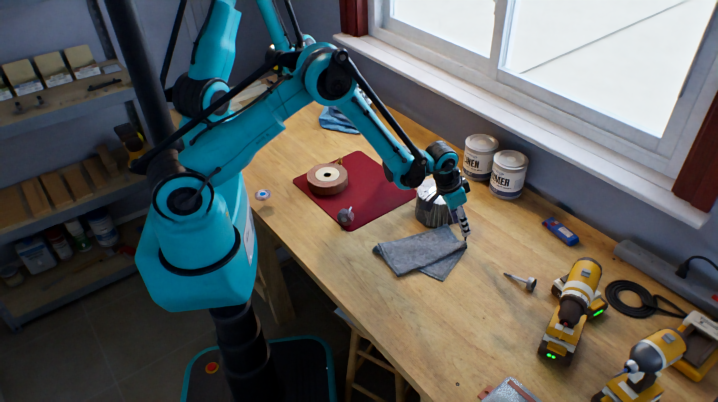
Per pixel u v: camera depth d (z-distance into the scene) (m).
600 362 1.177
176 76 2.543
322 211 1.611
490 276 1.387
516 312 1.292
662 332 0.984
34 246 2.398
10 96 2.031
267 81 2.321
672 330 0.985
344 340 2.256
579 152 1.468
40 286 2.417
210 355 1.929
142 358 2.205
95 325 2.345
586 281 1.071
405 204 1.629
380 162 1.811
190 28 2.466
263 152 1.875
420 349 1.214
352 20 2.121
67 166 2.419
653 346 0.953
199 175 0.934
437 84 1.813
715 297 1.262
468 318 1.281
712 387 1.124
